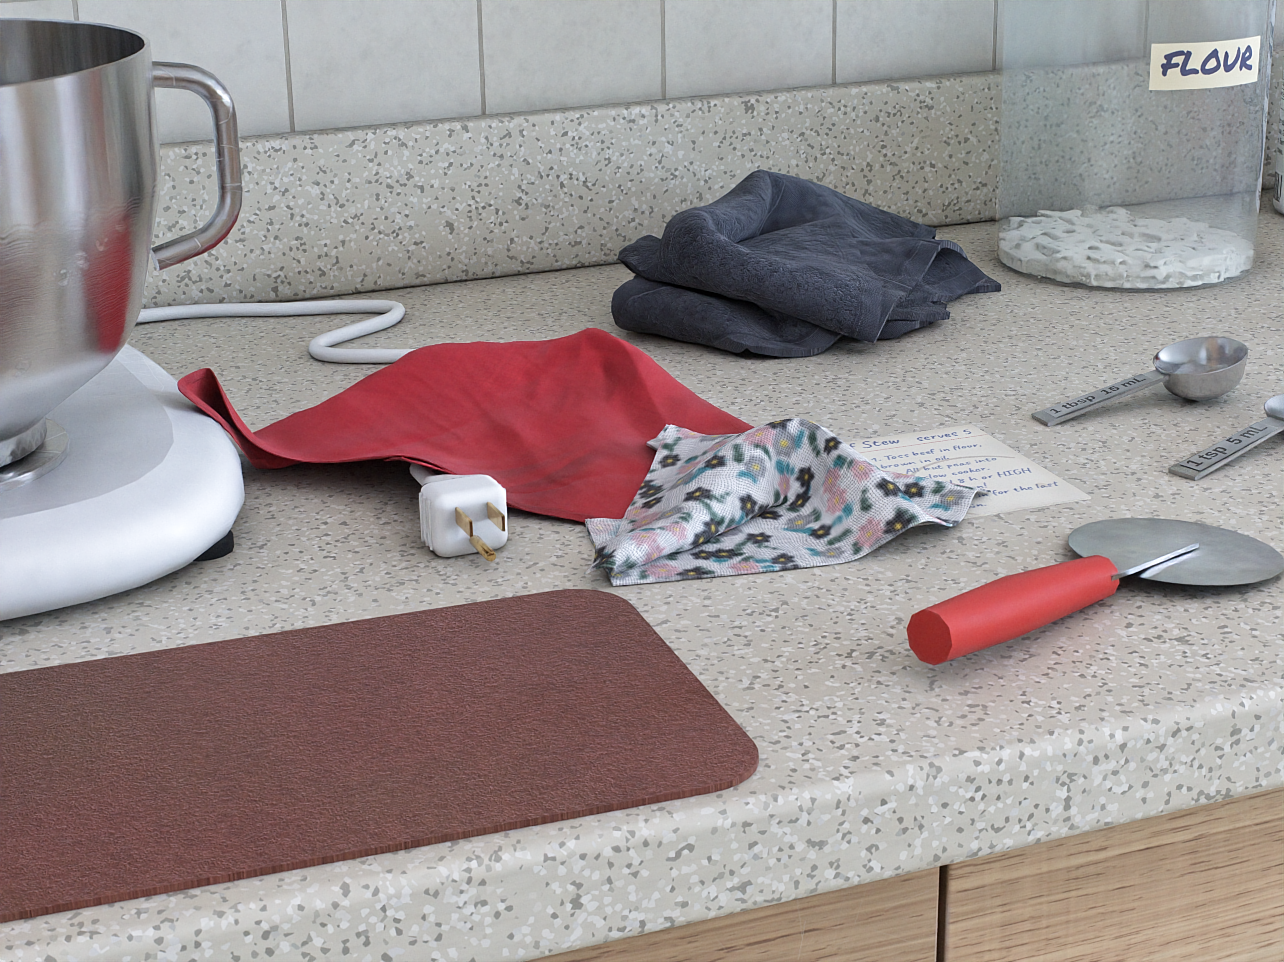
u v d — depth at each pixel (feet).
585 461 2.936
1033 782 2.201
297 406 3.284
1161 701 2.275
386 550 2.721
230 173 2.776
